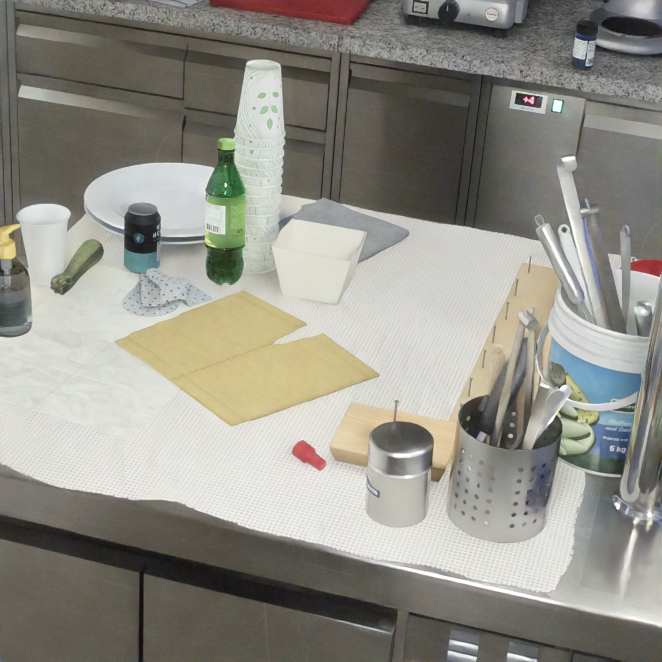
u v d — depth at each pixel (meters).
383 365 2.186
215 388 2.089
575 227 2.007
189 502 1.851
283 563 1.822
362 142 3.678
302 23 3.592
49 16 3.757
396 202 3.726
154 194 2.609
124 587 1.966
